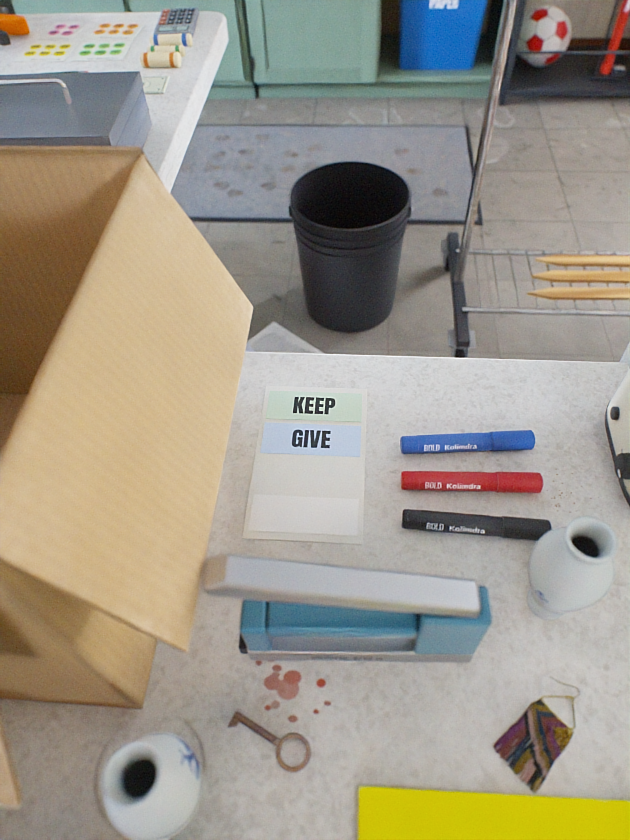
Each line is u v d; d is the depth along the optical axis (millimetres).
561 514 561
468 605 398
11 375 645
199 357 441
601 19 2638
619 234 1980
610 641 491
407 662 487
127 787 397
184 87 1109
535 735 450
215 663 492
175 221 451
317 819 425
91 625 374
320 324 1764
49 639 335
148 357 388
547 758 441
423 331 1744
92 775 446
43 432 300
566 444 608
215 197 2176
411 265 1921
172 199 454
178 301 432
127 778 397
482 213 2074
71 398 321
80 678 402
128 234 397
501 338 1716
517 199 2116
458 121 2454
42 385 306
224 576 377
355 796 433
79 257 512
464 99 2563
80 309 342
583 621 501
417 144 2345
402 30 2383
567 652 487
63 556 294
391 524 561
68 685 421
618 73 2471
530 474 567
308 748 447
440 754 447
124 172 446
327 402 649
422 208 2092
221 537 560
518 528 535
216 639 503
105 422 340
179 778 359
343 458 606
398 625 432
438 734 455
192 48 1211
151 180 434
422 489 574
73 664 374
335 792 435
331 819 425
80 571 301
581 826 414
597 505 566
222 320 482
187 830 424
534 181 2179
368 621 434
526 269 1891
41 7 2345
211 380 449
